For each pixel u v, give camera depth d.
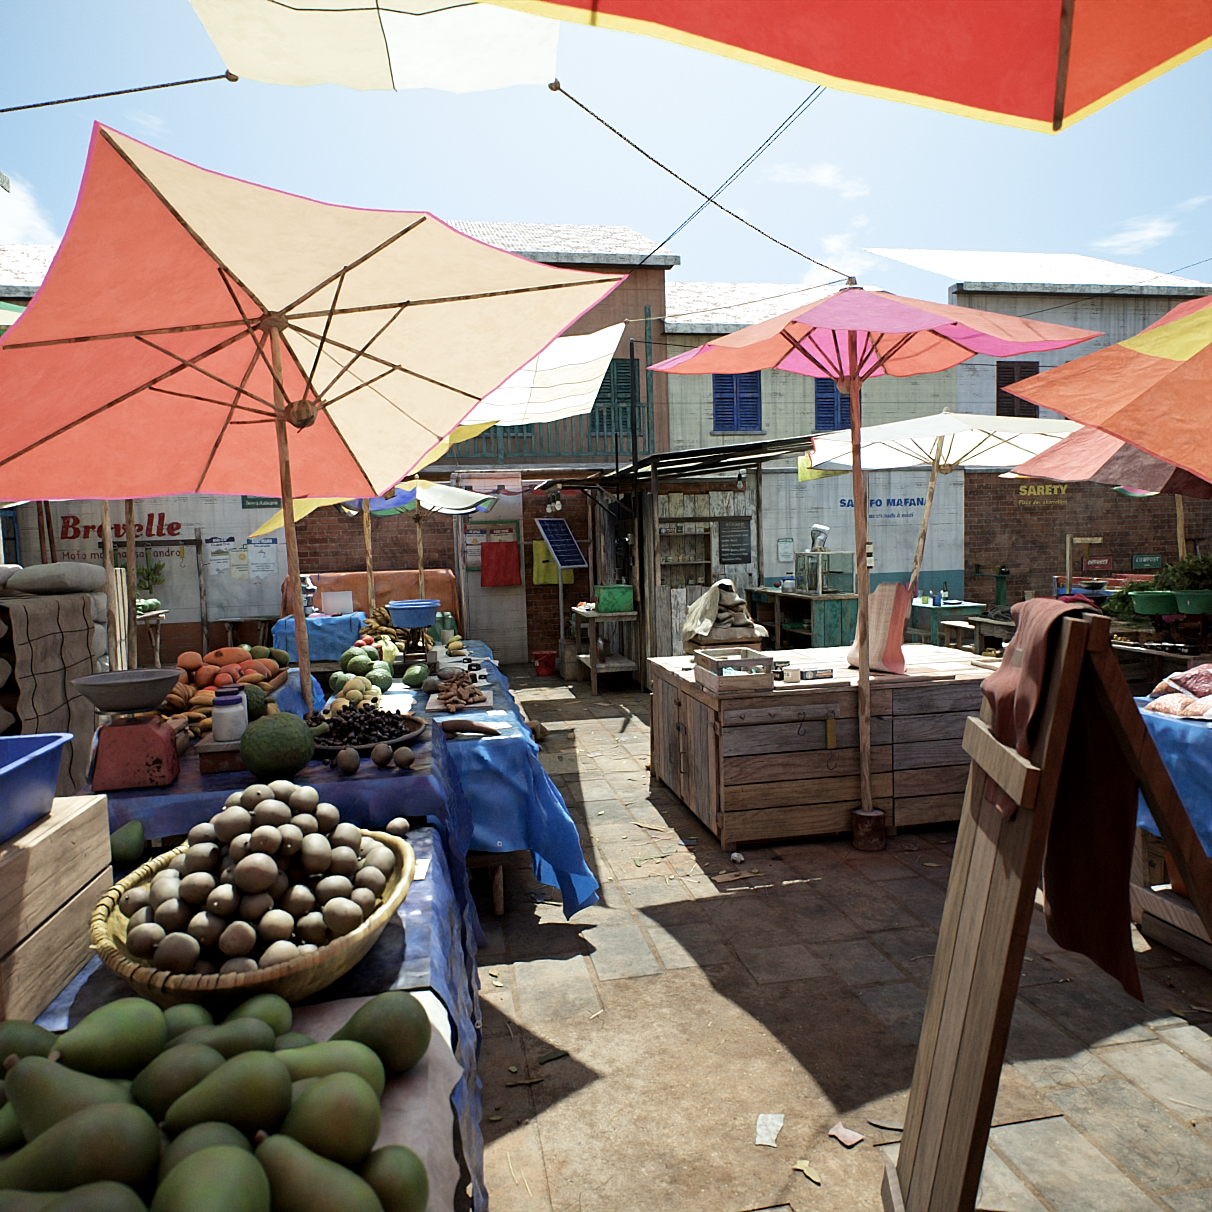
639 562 8.720
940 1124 1.521
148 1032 1.131
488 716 3.955
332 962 1.413
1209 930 1.320
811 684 4.285
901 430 6.734
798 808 4.308
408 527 10.916
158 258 2.807
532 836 3.493
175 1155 0.866
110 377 3.322
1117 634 5.765
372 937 1.506
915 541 12.175
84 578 5.319
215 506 10.490
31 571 5.086
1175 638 5.217
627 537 8.799
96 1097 0.985
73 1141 0.845
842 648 5.750
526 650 11.292
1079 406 4.326
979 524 12.335
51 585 5.109
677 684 4.925
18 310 4.177
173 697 3.070
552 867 3.597
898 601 4.581
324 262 3.143
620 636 10.040
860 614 4.250
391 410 4.230
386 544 10.882
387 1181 0.927
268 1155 0.886
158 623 9.022
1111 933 1.408
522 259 3.267
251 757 2.347
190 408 3.749
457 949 2.132
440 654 6.269
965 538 12.310
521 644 11.275
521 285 3.596
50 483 3.655
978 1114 1.352
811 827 4.327
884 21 1.050
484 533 11.068
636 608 9.159
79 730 5.070
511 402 6.524
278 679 3.795
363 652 4.794
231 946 1.387
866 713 4.265
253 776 2.440
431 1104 1.182
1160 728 2.924
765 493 11.730
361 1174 0.938
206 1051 1.047
